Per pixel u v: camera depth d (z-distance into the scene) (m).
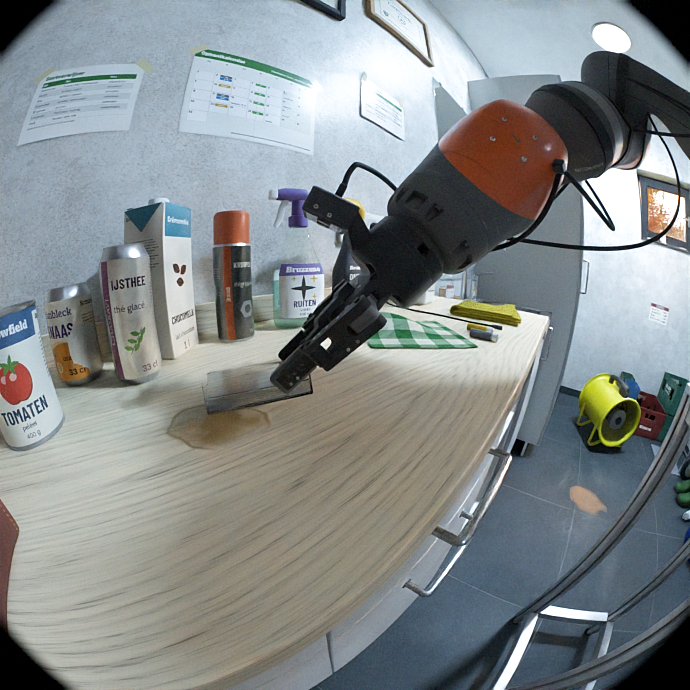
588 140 0.159
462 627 0.468
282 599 0.072
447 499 0.126
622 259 1.355
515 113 0.151
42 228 0.203
